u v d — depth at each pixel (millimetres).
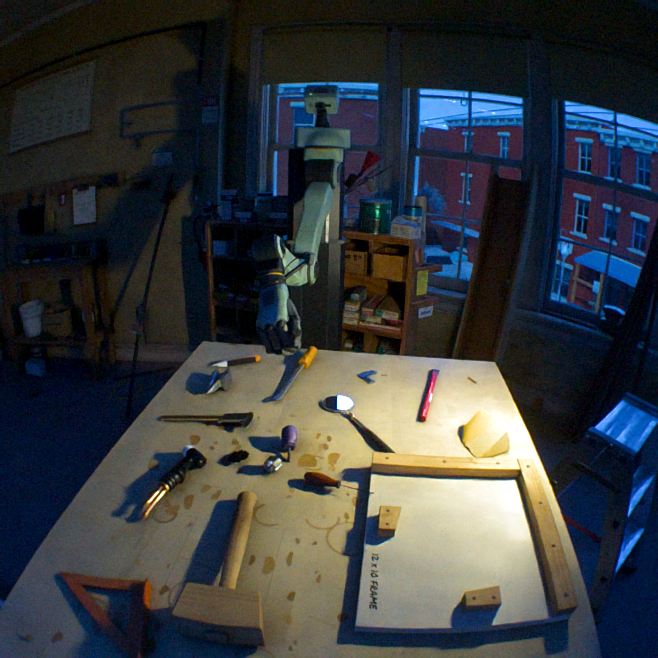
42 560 575
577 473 1233
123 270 3029
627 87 1660
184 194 2832
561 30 1797
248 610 517
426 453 974
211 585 613
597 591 1133
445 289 2960
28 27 2013
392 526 712
